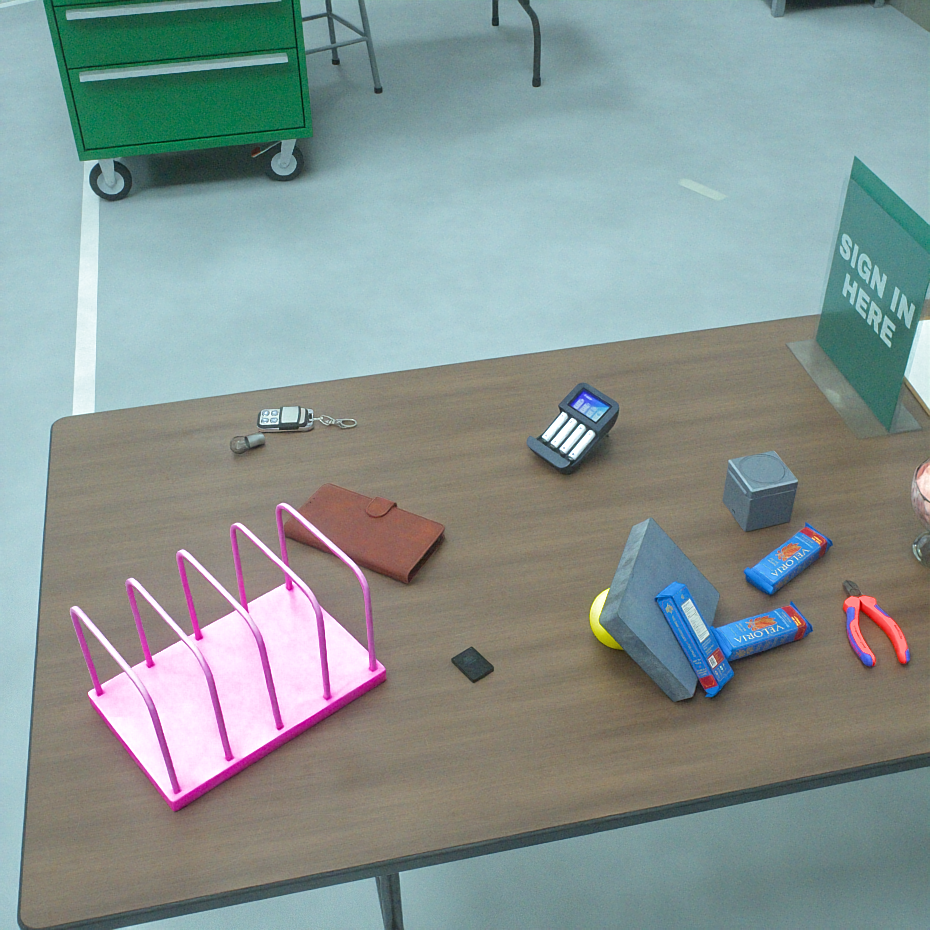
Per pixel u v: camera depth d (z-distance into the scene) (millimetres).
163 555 1419
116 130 3524
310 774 1179
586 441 1515
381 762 1189
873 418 1599
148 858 1111
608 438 1575
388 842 1120
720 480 1507
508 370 1696
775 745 1197
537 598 1356
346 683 1244
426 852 1112
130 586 1195
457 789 1163
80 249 3475
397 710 1238
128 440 1587
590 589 1366
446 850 1114
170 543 1435
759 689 1251
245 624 1309
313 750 1201
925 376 1663
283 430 1592
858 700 1238
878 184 1511
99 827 1137
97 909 1072
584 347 1736
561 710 1235
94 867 1105
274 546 1428
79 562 1412
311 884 1098
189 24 3384
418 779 1173
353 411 1628
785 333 1756
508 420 1608
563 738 1208
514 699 1246
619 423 1599
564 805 1148
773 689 1251
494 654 1294
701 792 1156
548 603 1350
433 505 1479
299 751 1200
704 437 1573
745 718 1223
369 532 1416
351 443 1575
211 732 1198
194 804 1155
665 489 1495
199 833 1130
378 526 1424
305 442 1578
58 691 1264
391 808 1148
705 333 1759
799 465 1527
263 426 1589
